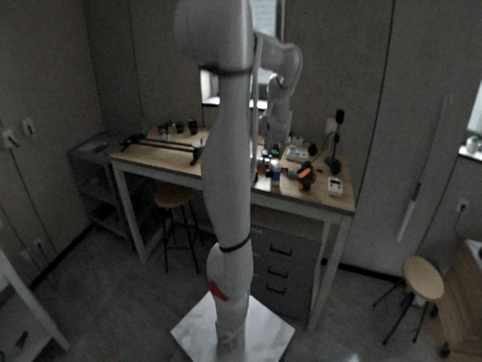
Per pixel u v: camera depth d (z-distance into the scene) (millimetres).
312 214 956
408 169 1190
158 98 1710
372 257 1582
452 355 1030
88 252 1894
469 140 979
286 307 1396
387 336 1194
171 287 1657
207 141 327
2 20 933
